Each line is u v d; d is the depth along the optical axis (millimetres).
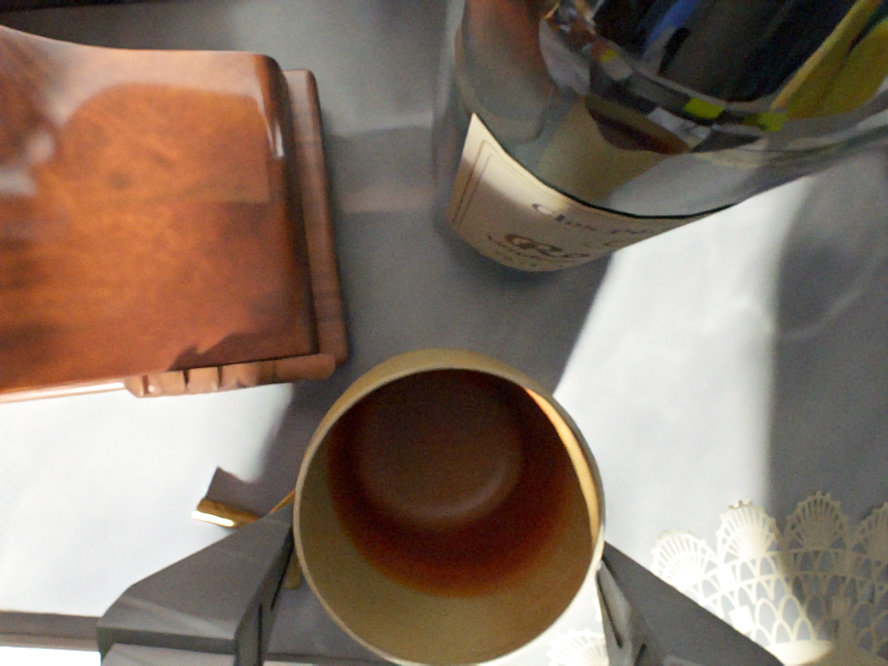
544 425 200
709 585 252
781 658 253
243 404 243
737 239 248
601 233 117
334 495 200
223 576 126
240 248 193
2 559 242
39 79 170
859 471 252
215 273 190
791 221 248
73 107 176
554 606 154
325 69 240
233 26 239
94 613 244
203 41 238
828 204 248
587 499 161
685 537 251
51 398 221
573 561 161
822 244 249
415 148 242
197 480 243
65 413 241
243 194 193
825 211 248
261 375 185
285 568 151
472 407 240
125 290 182
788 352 250
